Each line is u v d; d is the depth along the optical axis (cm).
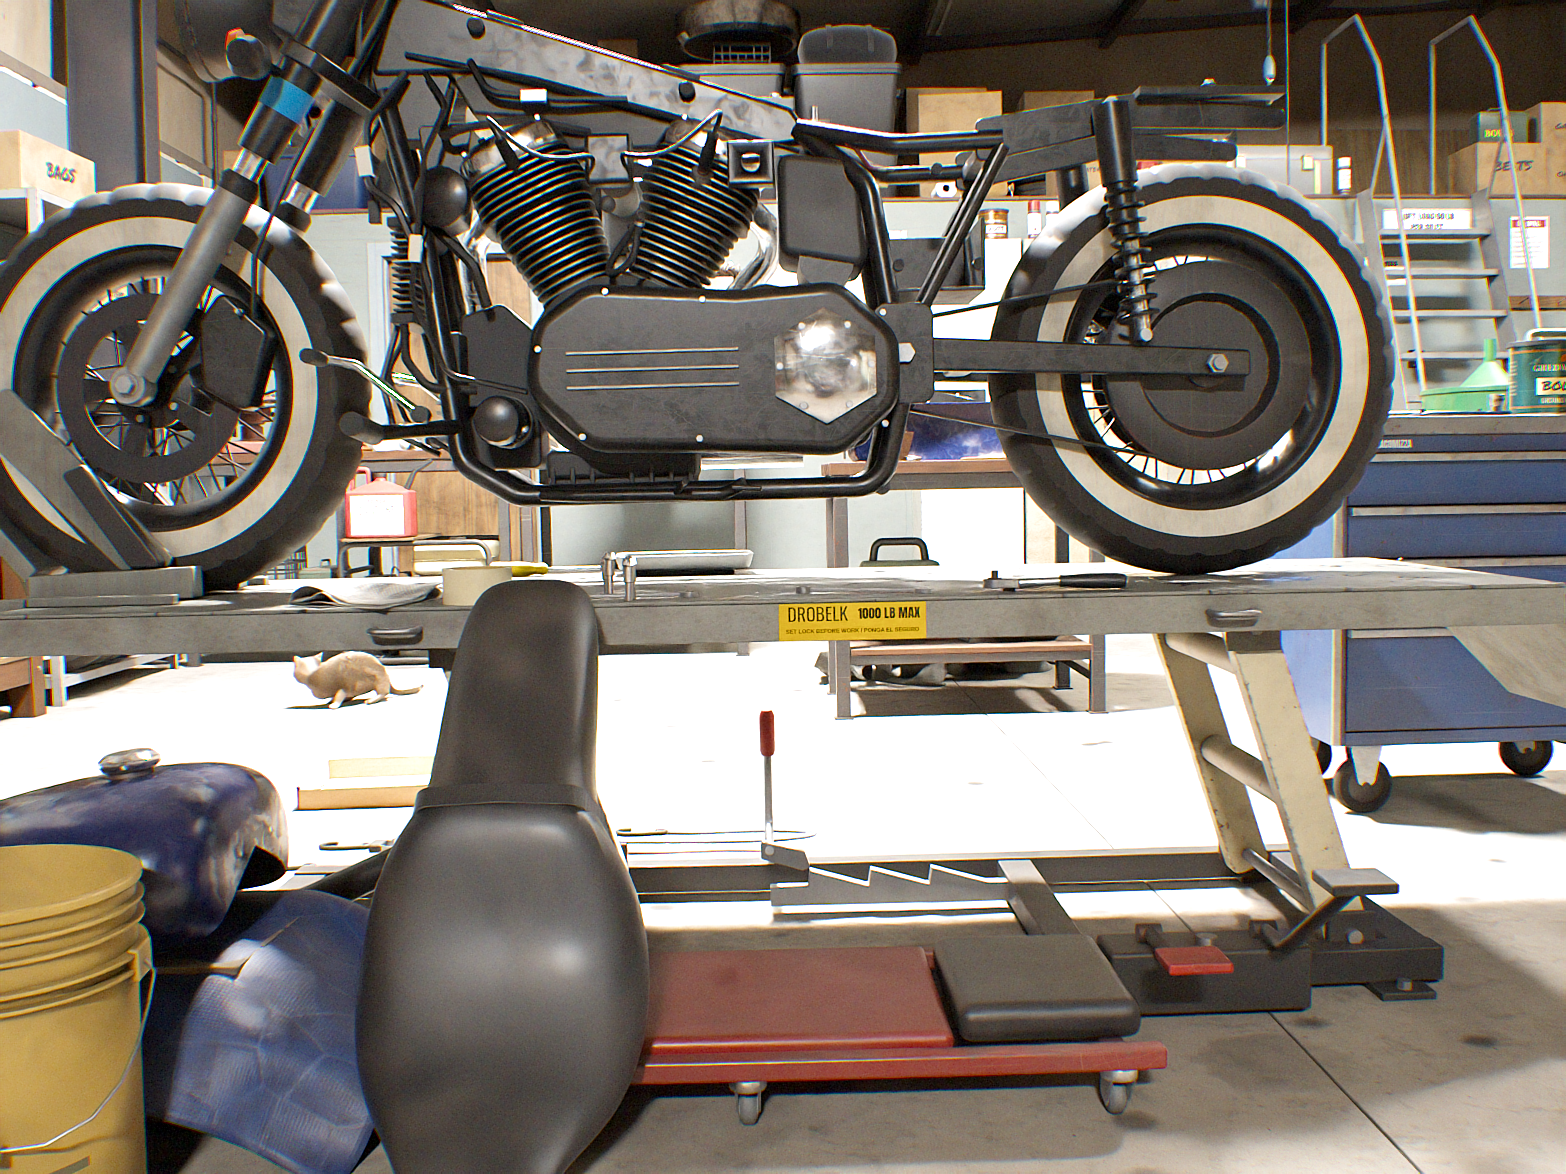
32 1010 133.0
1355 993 207.6
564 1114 150.0
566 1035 155.7
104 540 222.7
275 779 379.2
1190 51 1081.9
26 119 584.8
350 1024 169.8
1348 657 310.2
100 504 219.5
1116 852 266.0
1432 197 783.3
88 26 624.8
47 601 210.9
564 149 220.3
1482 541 308.7
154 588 220.1
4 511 226.3
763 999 180.6
